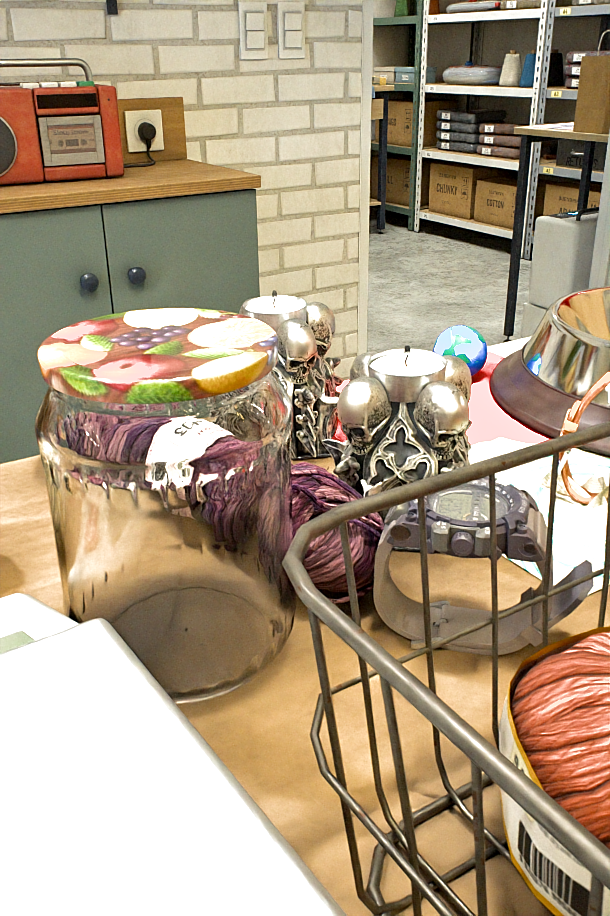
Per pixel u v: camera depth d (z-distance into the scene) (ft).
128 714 0.664
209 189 5.449
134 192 5.203
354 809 0.698
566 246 10.669
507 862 0.877
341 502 1.267
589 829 0.696
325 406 1.717
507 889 0.850
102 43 5.936
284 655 1.178
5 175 5.204
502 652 1.163
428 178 19.045
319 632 0.677
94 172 5.436
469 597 1.295
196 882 0.530
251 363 0.947
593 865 0.441
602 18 15.324
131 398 0.903
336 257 7.556
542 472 1.659
